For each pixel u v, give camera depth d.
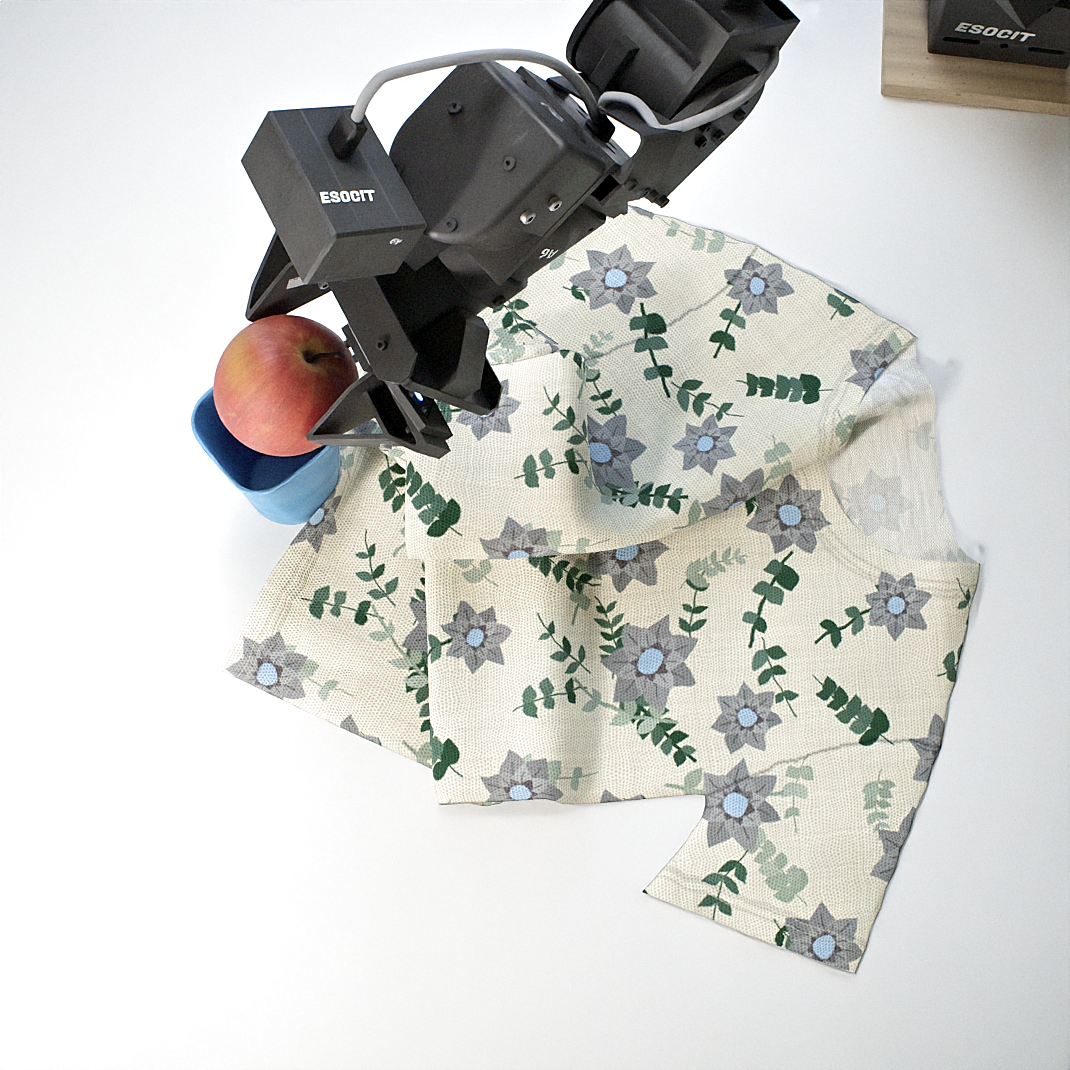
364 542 1.013
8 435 1.033
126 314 1.052
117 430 1.033
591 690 0.989
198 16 1.104
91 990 0.952
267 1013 0.949
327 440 0.863
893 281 1.054
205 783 0.981
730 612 1.001
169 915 0.962
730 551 1.010
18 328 1.050
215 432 0.960
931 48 1.073
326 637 0.999
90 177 1.075
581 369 1.002
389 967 0.955
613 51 0.796
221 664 0.998
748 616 1.001
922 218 1.064
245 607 1.006
